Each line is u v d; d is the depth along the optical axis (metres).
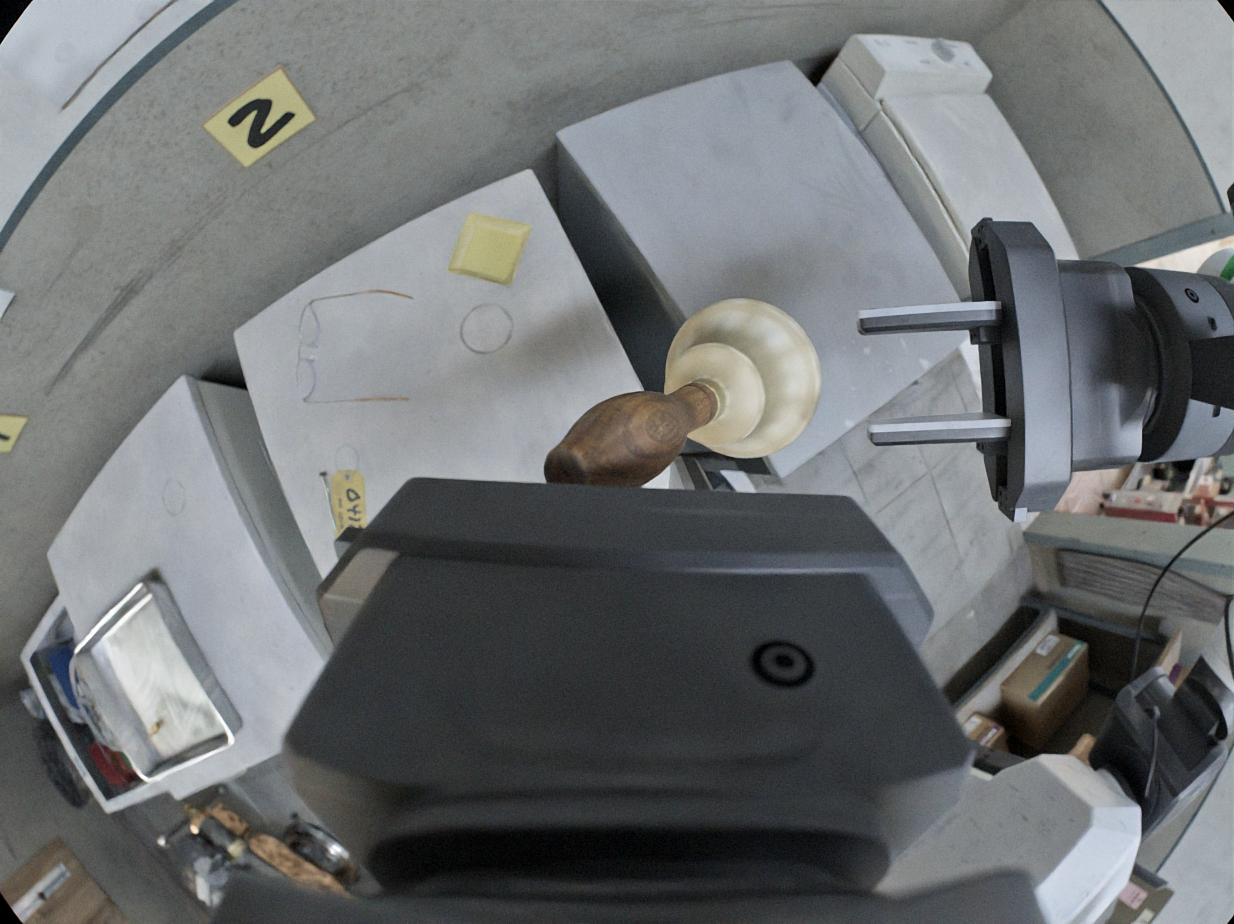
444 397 0.562
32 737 0.774
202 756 0.466
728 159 0.594
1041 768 0.252
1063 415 0.131
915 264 0.630
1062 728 1.262
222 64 0.219
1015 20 0.565
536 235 0.570
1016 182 0.638
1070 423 0.130
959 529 1.586
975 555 1.601
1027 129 0.790
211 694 0.486
